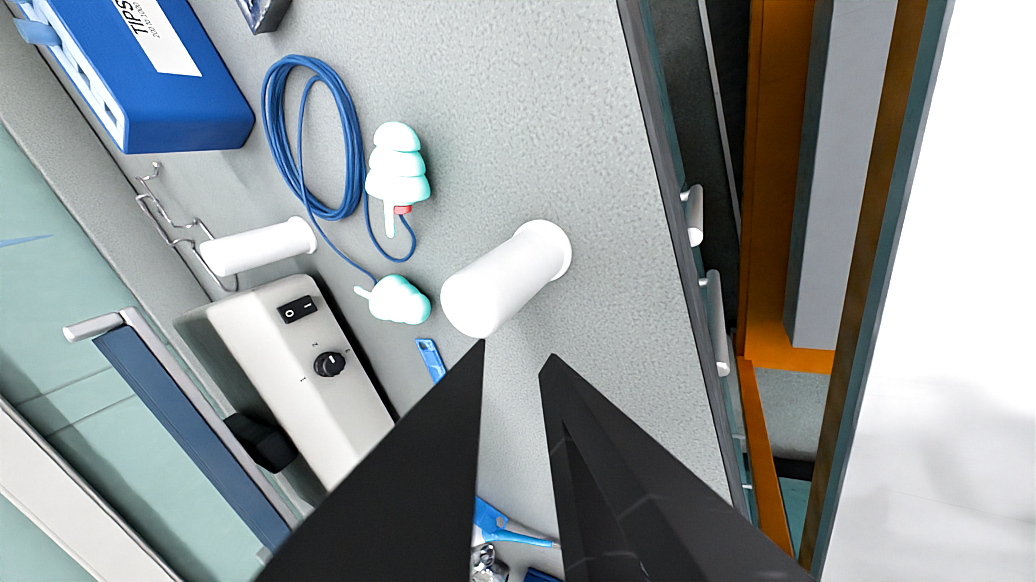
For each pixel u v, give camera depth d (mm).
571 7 102
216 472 204
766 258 668
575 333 157
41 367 338
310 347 241
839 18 428
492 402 217
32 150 343
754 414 630
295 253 234
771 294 691
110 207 381
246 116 205
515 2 109
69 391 350
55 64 351
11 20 344
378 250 204
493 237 157
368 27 141
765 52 543
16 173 343
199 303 432
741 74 723
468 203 155
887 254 141
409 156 139
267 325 222
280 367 230
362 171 180
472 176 148
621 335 145
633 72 101
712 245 901
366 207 192
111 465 365
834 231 522
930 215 127
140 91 167
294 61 157
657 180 111
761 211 638
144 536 377
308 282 245
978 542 168
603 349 153
